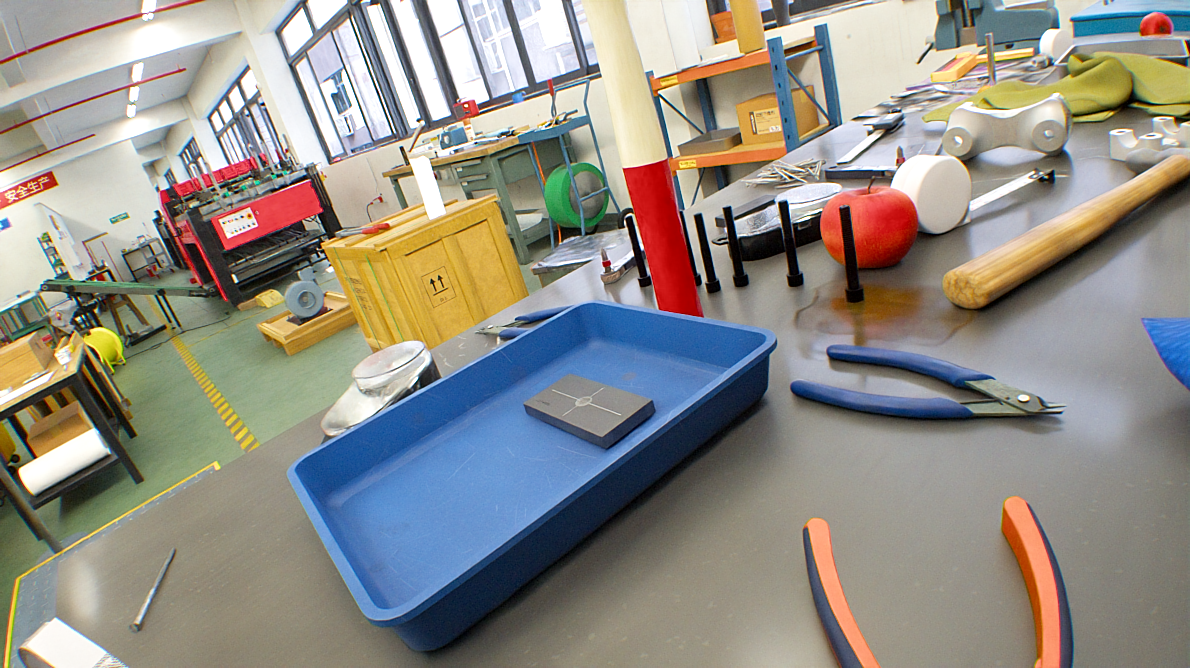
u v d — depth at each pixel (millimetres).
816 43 2705
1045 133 570
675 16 2784
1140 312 291
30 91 6418
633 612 227
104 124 12312
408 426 384
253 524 366
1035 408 249
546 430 364
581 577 251
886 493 242
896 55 2525
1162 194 407
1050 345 293
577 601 240
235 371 3933
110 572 359
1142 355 262
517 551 242
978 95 782
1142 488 198
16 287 12644
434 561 284
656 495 284
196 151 16645
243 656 260
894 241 412
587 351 450
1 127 8682
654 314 394
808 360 353
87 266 12085
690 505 271
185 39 7486
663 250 409
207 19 7613
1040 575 173
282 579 307
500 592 242
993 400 264
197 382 3983
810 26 2742
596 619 229
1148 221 377
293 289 4034
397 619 211
